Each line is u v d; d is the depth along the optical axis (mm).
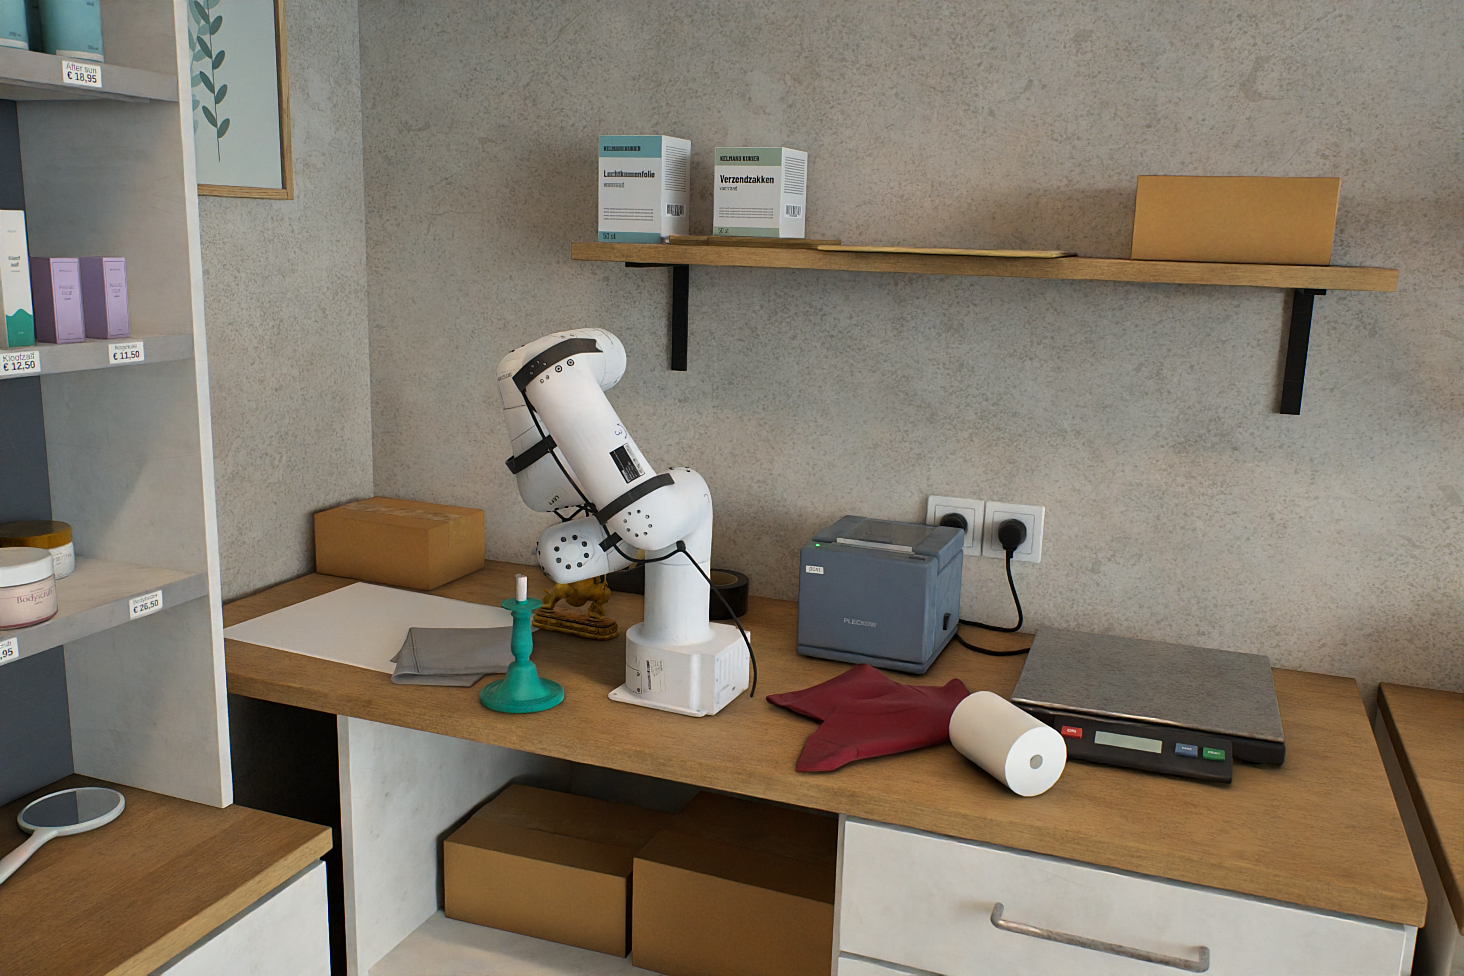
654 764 1358
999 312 1743
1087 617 1776
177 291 1394
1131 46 1620
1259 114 1580
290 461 1981
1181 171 1625
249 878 1359
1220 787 1311
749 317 1878
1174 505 1705
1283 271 1411
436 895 1760
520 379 1382
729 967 1585
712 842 1655
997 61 1683
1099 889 1203
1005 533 1763
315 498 2047
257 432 1905
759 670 1622
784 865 1600
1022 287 1725
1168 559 1721
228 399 1841
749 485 1928
